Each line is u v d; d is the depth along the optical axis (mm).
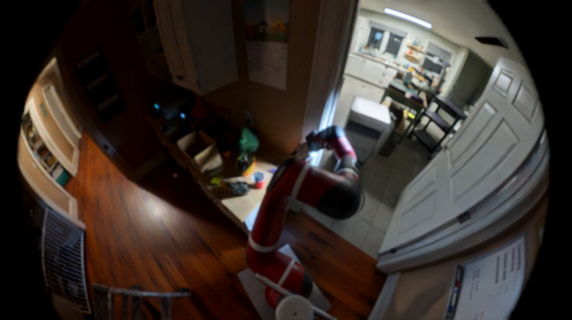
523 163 221
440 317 451
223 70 830
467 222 549
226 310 1085
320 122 786
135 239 1355
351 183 359
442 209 822
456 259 629
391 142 2431
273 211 418
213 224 1582
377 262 1381
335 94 690
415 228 1048
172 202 1699
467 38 1226
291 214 1706
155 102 1459
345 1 352
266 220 436
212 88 846
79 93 730
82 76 654
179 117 1519
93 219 1374
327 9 401
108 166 1980
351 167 477
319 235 1568
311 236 1560
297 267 530
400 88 2029
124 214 1515
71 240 1009
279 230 475
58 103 1468
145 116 1555
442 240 701
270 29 593
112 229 1363
